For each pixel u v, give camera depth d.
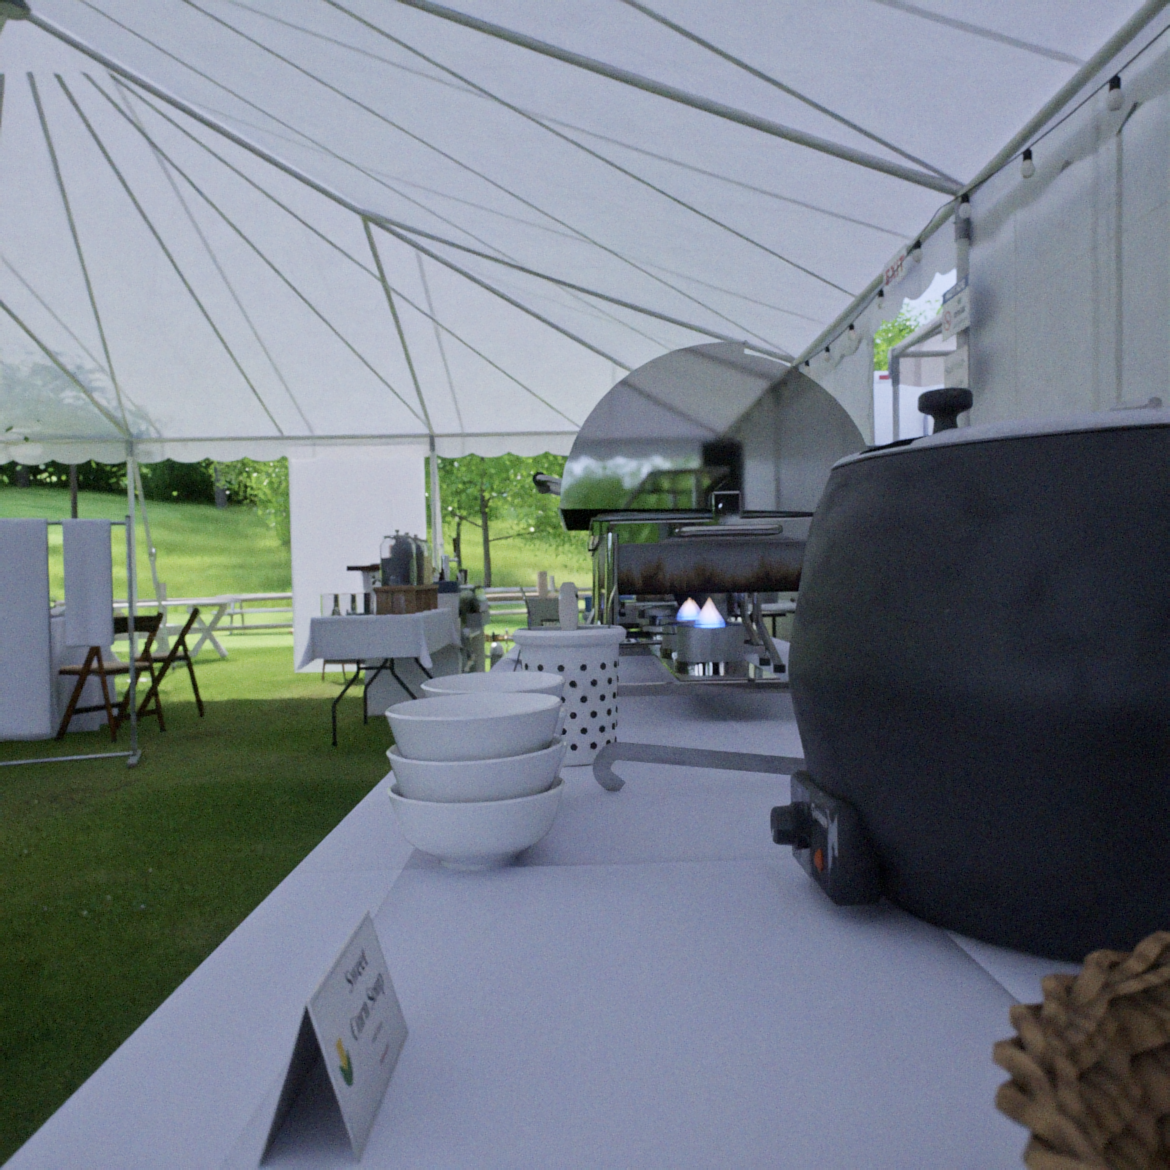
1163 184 2.714
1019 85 3.247
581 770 0.967
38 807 4.338
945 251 4.258
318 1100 0.366
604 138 4.555
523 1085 0.372
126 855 3.522
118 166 6.560
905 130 3.717
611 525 1.240
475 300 7.978
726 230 5.139
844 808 0.524
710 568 1.306
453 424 9.928
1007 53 3.111
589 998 0.446
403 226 6.959
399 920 0.553
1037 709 0.433
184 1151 0.337
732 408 1.257
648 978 0.466
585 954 0.497
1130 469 0.433
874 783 0.502
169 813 4.088
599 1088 0.368
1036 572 0.440
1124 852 0.430
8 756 5.663
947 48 3.174
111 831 3.835
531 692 0.770
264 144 6.345
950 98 3.430
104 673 6.081
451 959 0.495
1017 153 3.572
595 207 5.431
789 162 4.227
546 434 10.036
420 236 7.140
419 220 6.726
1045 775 0.436
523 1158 0.326
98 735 6.317
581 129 4.543
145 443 10.057
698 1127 0.342
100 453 10.054
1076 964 0.477
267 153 6.462
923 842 0.483
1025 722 0.436
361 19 4.237
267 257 7.462
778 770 0.872
